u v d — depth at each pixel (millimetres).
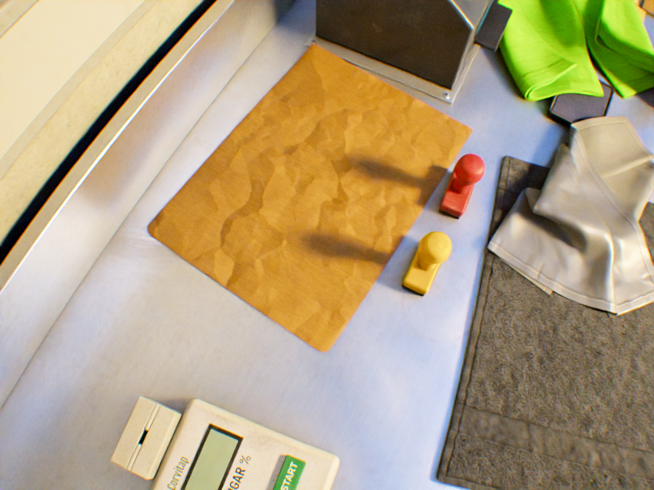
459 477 414
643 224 516
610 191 528
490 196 530
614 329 469
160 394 441
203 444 394
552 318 473
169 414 391
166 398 439
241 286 482
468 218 519
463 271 495
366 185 530
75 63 338
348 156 544
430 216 519
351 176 534
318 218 513
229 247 498
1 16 259
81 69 348
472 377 449
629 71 611
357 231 508
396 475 418
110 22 350
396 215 516
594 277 484
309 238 504
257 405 440
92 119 436
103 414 431
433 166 541
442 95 578
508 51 593
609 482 409
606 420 433
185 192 521
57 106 343
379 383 450
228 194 522
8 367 416
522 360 456
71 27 316
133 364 451
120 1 348
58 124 397
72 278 462
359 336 467
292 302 477
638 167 549
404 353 462
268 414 437
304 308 475
